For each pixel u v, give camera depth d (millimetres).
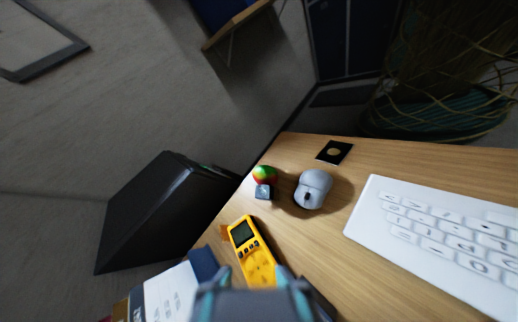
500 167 179
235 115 945
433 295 144
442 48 539
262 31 893
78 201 512
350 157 284
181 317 186
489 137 669
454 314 132
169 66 603
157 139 655
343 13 1027
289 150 382
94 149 517
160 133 656
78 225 416
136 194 437
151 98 592
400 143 256
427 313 139
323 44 1273
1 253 276
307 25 1210
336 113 1280
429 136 654
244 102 967
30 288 249
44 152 441
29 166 429
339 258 195
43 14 366
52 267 292
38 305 234
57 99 428
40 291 251
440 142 648
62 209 445
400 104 807
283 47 1078
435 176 203
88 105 475
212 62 728
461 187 184
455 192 183
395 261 159
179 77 642
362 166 261
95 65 460
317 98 1582
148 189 418
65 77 426
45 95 411
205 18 614
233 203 354
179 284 224
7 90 369
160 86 601
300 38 1195
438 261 146
